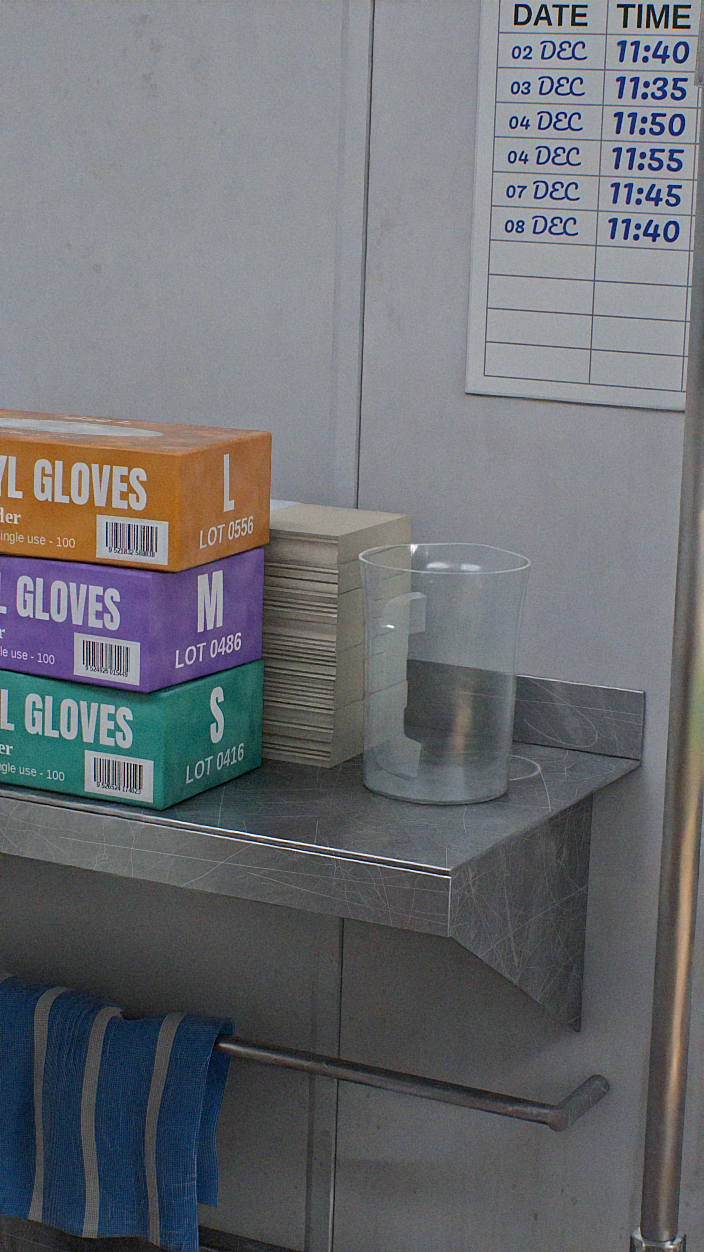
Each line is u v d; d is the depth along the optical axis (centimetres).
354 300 148.0
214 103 150.4
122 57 152.8
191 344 153.8
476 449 146.1
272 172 149.4
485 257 143.7
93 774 131.6
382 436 148.8
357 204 146.9
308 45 147.0
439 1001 153.0
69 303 157.3
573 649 145.3
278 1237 161.2
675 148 137.5
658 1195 100.7
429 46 143.5
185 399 154.6
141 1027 154.5
